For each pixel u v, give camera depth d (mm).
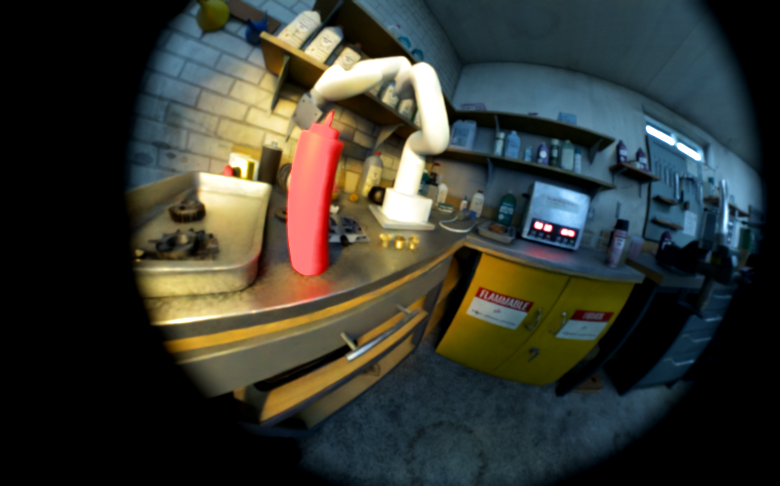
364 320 135
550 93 887
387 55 508
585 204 445
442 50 986
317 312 68
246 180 103
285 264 80
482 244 454
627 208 475
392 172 936
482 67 1235
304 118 247
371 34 352
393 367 257
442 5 580
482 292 445
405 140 973
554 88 866
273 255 75
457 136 1031
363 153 708
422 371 316
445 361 409
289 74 208
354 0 156
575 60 632
